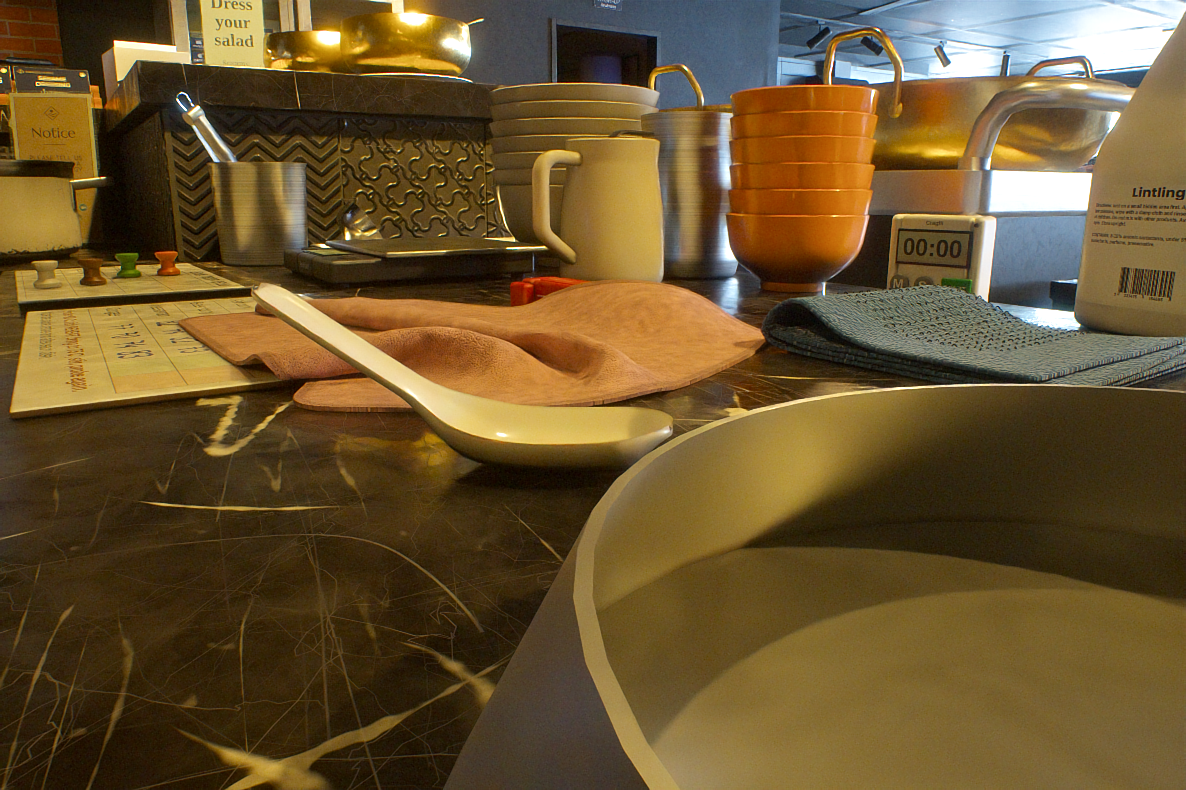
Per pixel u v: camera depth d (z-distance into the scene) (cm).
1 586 17.6
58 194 97.4
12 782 11.8
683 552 17.8
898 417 18.2
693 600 16.9
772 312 43.6
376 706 13.6
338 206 105.2
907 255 61.4
